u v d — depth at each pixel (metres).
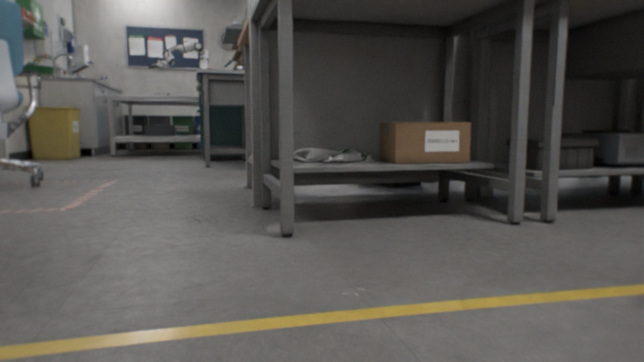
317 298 1.029
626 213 2.038
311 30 2.085
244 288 1.094
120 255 1.378
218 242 1.524
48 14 6.045
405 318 0.924
